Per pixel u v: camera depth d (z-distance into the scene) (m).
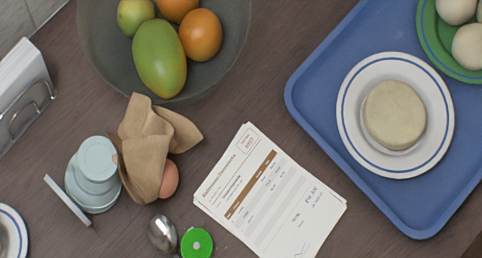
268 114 1.474
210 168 1.442
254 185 1.427
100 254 1.393
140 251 1.394
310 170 1.439
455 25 1.499
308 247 1.391
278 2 1.548
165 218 1.402
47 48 1.520
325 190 1.423
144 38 1.435
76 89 1.493
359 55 1.506
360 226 1.406
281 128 1.465
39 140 1.461
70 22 1.537
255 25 1.533
